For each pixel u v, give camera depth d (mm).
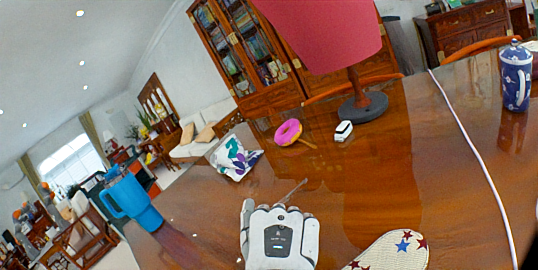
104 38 1990
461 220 97
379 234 179
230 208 426
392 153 294
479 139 146
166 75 3603
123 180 414
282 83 1766
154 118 4966
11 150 1677
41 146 2860
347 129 430
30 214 1309
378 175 274
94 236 1559
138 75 4437
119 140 4756
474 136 159
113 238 1765
